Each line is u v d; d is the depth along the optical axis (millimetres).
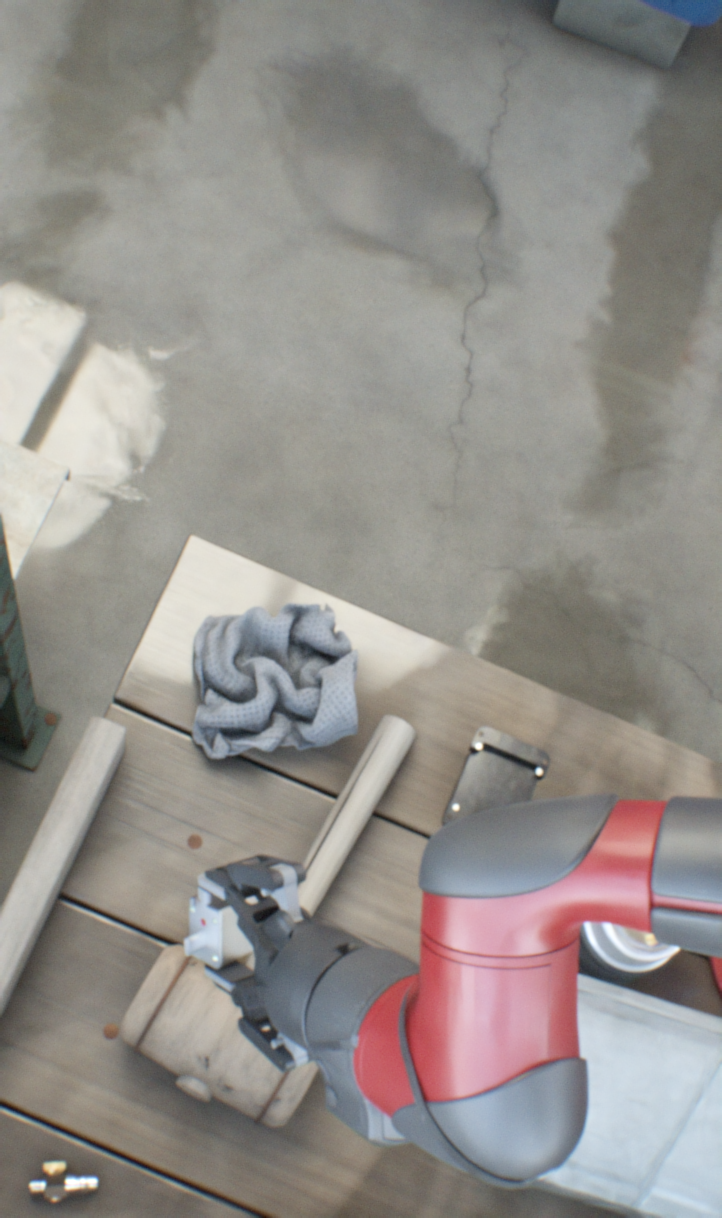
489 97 2657
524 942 927
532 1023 940
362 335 2517
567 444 2511
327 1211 1448
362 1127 1054
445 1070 953
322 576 2406
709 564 2487
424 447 2481
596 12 2643
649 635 2445
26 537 1975
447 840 951
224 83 2604
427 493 2461
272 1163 1453
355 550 2423
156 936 1506
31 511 1984
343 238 2557
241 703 1549
